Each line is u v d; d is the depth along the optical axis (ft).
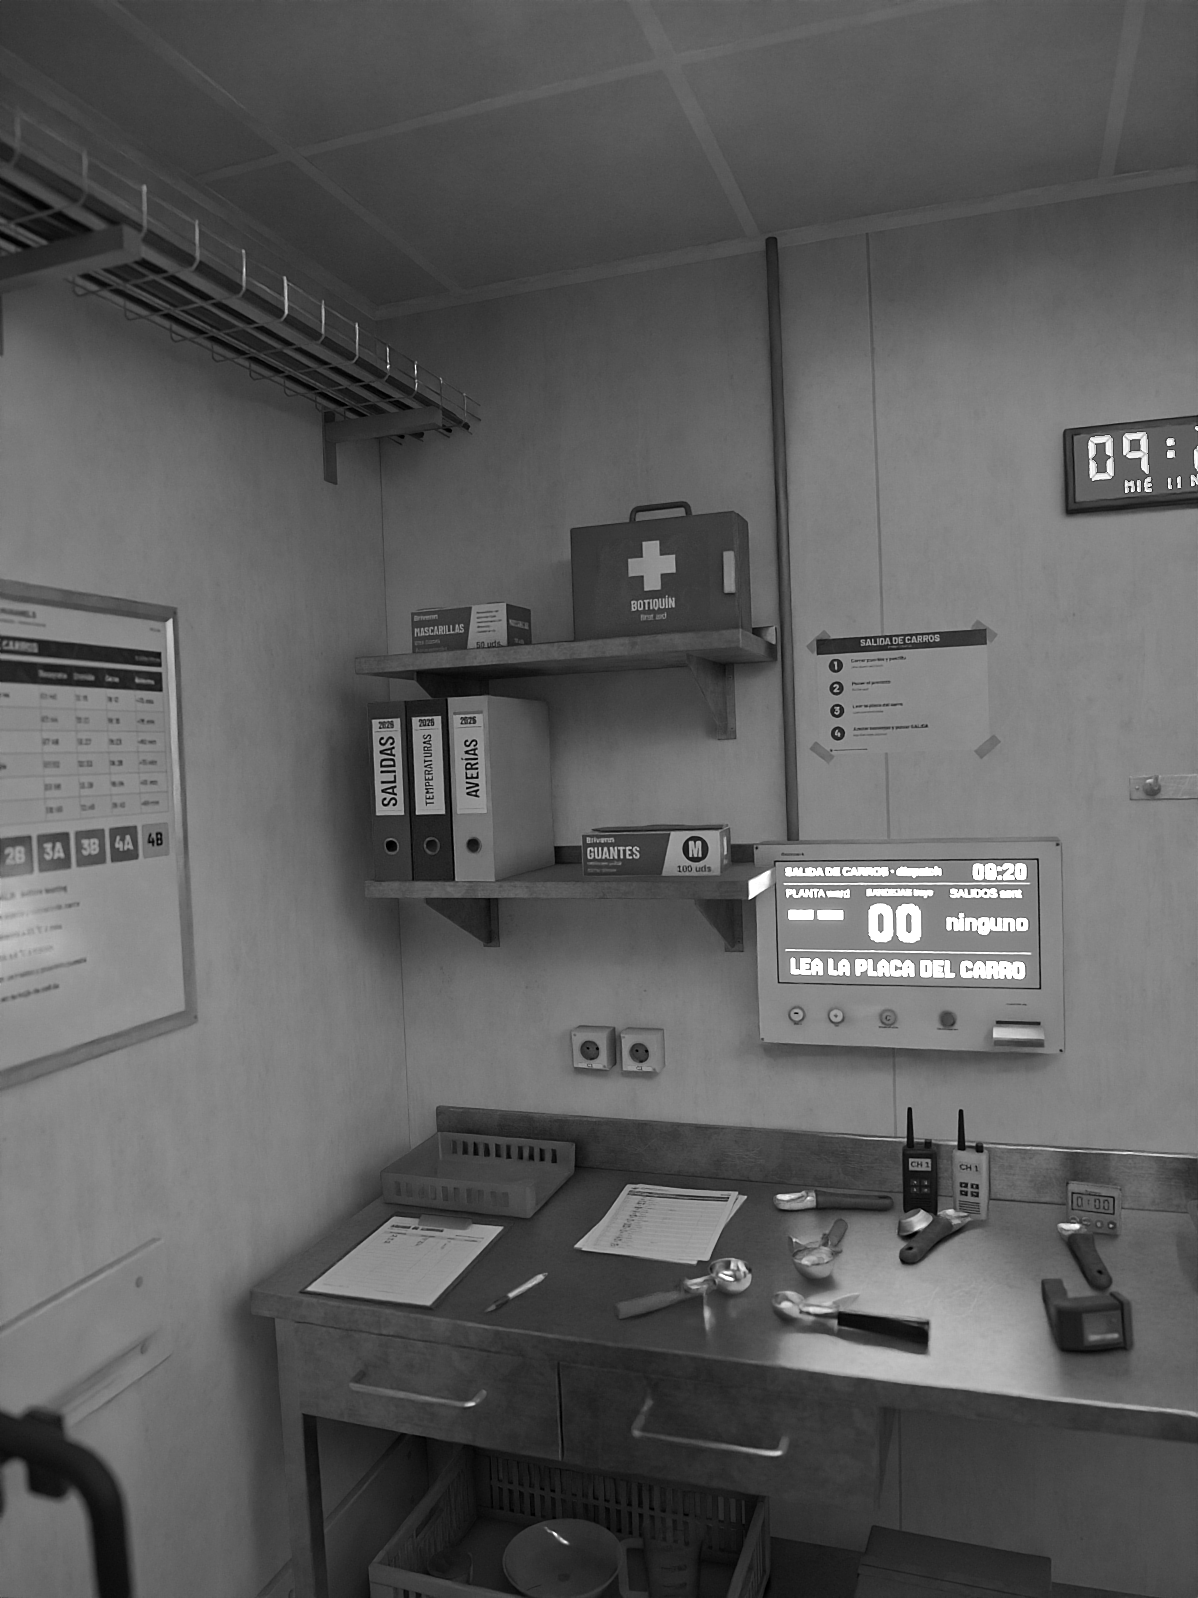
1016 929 6.297
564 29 4.764
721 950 7.158
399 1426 5.554
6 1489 4.599
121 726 5.385
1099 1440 6.538
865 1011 6.593
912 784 6.732
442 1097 7.852
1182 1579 6.412
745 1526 6.738
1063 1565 6.632
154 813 5.588
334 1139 7.050
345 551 7.338
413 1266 5.978
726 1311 5.389
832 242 6.730
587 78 5.124
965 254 6.488
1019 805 6.540
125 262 4.488
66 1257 4.976
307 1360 5.713
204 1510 5.765
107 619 5.310
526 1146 7.417
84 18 4.511
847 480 6.771
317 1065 6.899
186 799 5.837
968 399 6.524
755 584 6.982
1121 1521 6.514
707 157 5.879
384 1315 5.519
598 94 5.266
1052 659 6.444
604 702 7.335
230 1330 6.031
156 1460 5.451
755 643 6.316
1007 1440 6.712
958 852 6.383
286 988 6.621
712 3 4.621
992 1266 5.725
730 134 5.658
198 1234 5.819
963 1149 6.355
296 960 6.723
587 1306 5.496
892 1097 6.852
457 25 4.706
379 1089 7.579
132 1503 5.282
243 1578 6.036
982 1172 6.277
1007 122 5.591
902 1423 6.916
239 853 6.240
